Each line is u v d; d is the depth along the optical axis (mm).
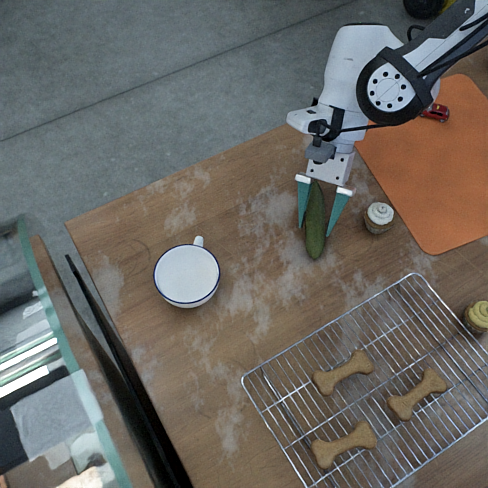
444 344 917
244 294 958
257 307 947
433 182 1069
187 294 949
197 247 931
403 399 833
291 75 2431
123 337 920
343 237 1013
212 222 1027
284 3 2655
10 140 2252
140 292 959
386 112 759
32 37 2536
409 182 1068
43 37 2536
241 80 2416
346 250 1000
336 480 817
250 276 974
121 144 2245
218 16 2609
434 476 821
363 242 1008
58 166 2191
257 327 930
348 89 857
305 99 2365
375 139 1118
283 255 995
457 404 871
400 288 965
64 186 2146
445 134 1125
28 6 2635
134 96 2368
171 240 1008
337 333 925
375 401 844
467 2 701
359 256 994
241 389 880
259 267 983
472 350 913
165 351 909
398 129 1131
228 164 1090
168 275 952
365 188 1065
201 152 2228
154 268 909
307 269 982
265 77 2425
